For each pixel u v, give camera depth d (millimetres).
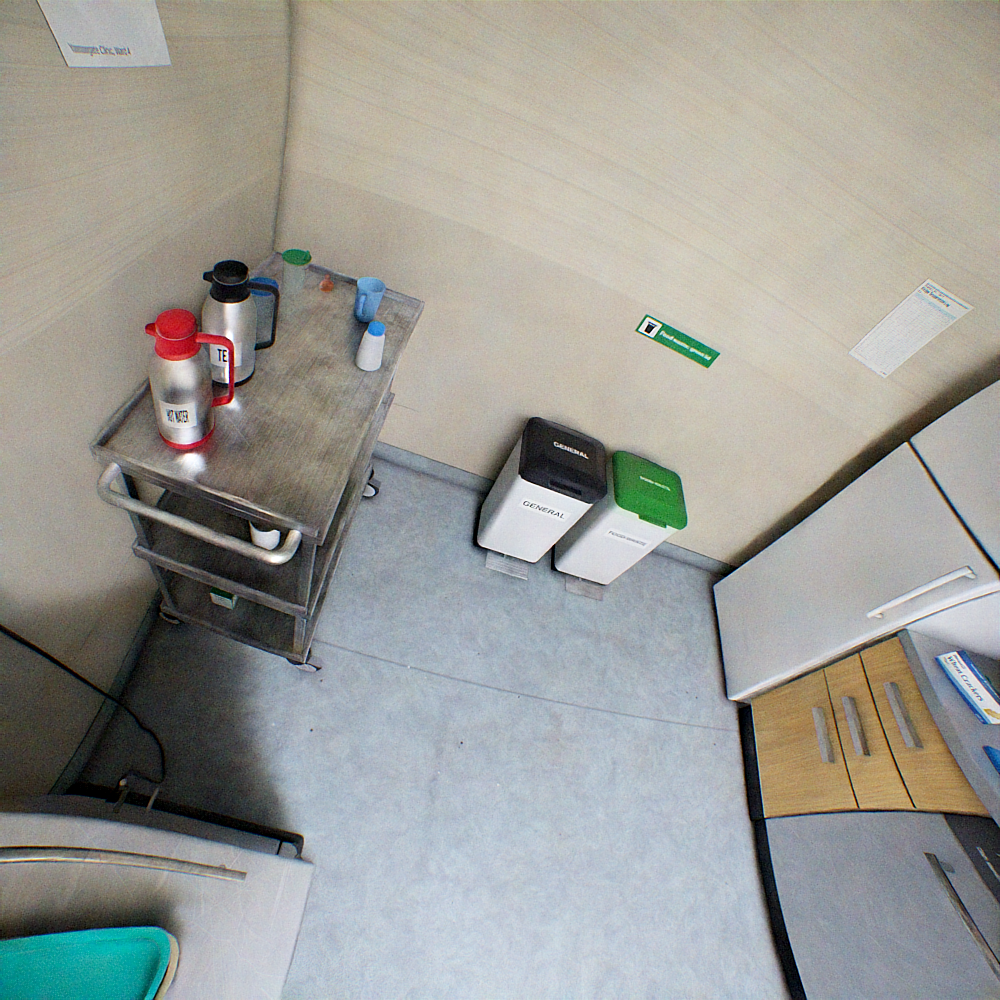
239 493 820
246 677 1418
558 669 1852
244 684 1403
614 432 1854
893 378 1461
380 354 1096
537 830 1464
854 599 1549
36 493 698
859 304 1291
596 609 2081
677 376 1620
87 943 368
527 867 1380
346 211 1294
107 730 1166
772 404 1641
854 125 975
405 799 1388
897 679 1344
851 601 1559
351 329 1176
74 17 547
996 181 1035
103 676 1097
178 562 1025
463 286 1464
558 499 1711
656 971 1309
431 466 2113
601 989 1235
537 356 1637
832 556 1706
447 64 981
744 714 2002
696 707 1972
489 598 1923
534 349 1617
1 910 384
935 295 1231
